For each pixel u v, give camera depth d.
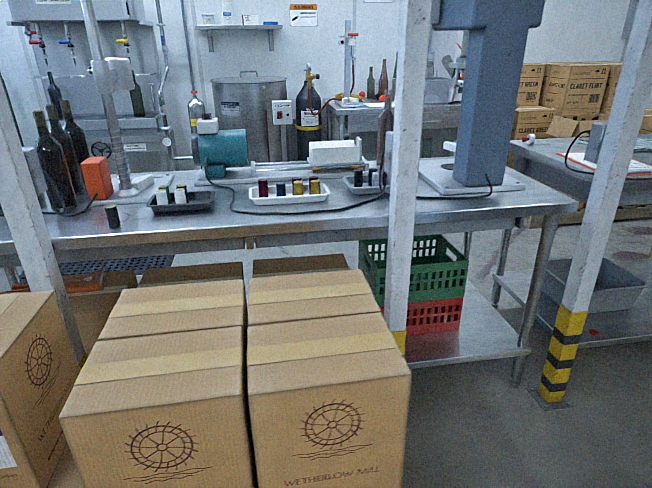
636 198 1.611
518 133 3.423
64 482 0.904
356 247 2.957
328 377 0.717
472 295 2.013
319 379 0.713
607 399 1.692
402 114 1.119
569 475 1.401
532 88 3.548
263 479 0.771
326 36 3.440
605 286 2.047
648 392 1.722
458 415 1.629
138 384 0.708
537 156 1.742
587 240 1.396
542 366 1.866
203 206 1.347
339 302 0.921
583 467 1.426
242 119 3.040
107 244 1.211
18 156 1.049
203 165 1.602
